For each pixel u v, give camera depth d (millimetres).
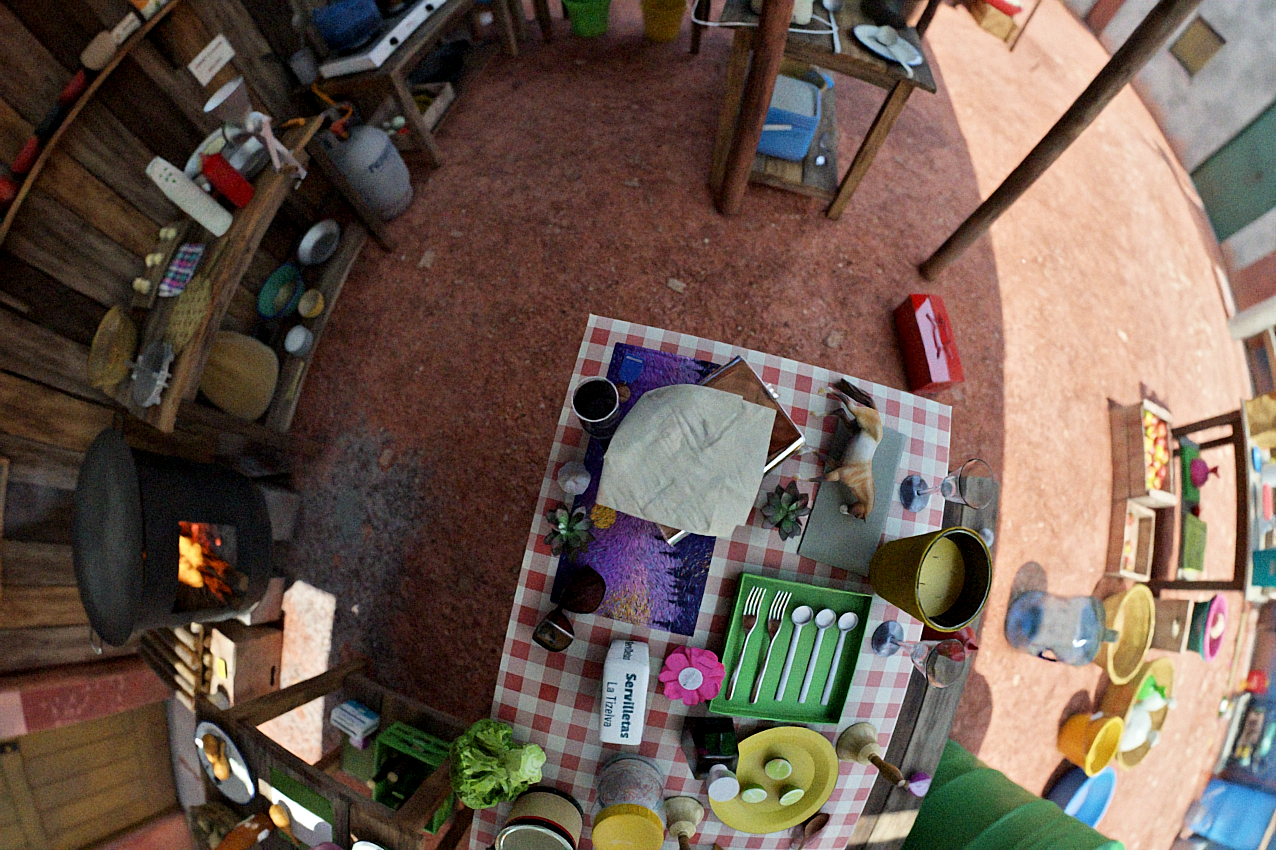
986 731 1209
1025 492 1416
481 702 1272
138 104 534
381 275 1604
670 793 584
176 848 776
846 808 567
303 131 907
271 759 561
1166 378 1545
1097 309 1618
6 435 365
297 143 895
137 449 753
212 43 677
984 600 484
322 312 1400
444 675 1293
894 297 1585
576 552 607
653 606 653
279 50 993
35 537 472
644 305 1561
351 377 1511
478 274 1596
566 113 1792
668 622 648
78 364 644
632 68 1878
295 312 1404
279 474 1431
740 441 598
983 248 1656
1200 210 2055
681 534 578
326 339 1549
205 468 1020
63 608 553
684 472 587
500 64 1913
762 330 1545
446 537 1395
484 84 1867
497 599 1353
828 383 728
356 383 1508
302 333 1339
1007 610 1319
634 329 747
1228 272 1864
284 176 936
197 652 938
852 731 594
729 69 1090
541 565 666
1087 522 1381
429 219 1660
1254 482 687
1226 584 732
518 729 608
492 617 1340
